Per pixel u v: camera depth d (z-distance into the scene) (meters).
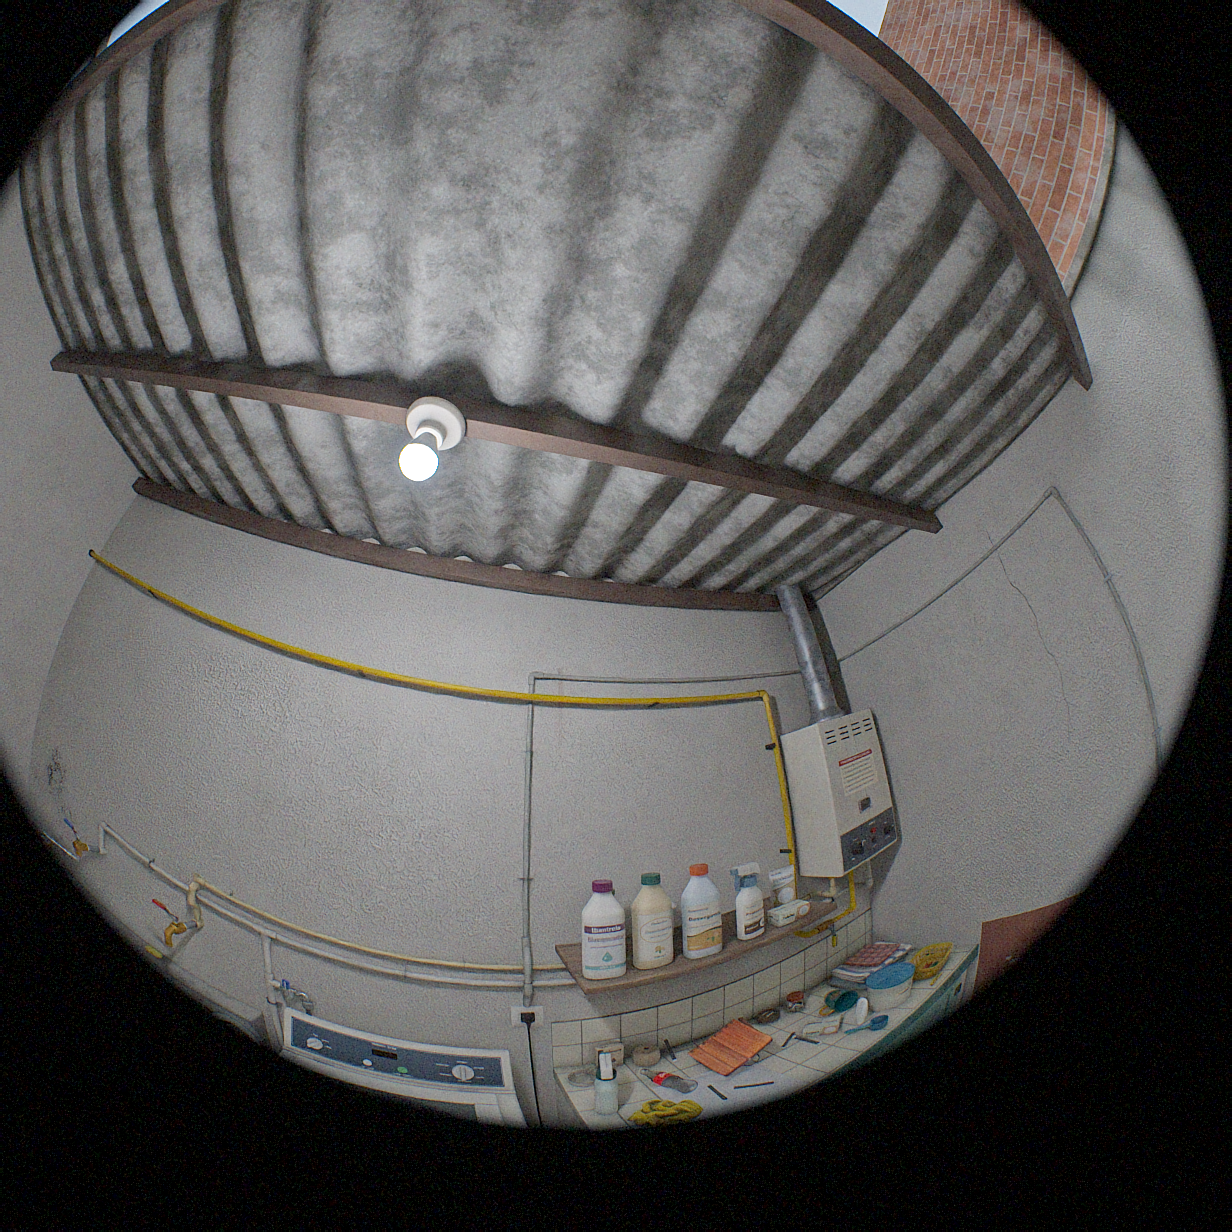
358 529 1.148
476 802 0.743
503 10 0.203
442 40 0.216
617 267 0.507
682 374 0.659
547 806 0.781
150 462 0.867
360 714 0.813
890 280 0.428
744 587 1.419
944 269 0.397
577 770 0.876
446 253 0.468
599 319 0.580
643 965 0.340
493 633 1.121
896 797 0.718
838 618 1.326
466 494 0.989
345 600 1.034
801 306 0.537
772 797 0.879
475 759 0.830
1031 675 0.450
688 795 0.867
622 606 1.320
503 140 0.363
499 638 1.115
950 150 0.209
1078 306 0.354
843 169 0.315
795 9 0.133
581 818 0.773
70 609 0.443
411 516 1.090
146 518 0.864
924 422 0.705
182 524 0.937
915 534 1.042
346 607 1.019
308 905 0.356
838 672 1.234
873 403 0.635
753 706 1.129
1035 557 0.549
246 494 1.039
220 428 0.735
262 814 0.490
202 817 0.378
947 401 0.638
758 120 0.302
